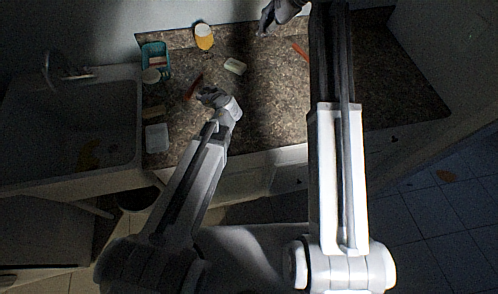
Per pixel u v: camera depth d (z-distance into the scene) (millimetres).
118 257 384
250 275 535
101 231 1593
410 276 1525
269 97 1020
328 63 456
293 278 410
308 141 491
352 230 375
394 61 1154
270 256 555
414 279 1519
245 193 1445
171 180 494
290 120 967
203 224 1636
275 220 1664
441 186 1825
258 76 1076
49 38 996
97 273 388
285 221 1663
